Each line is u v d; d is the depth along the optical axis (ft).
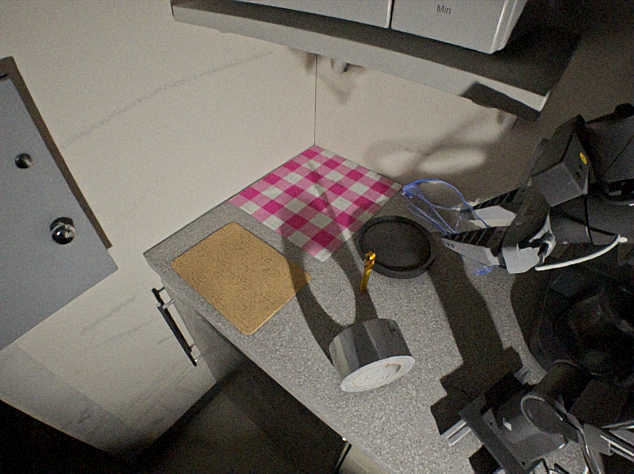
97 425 2.802
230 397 4.067
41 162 1.326
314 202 2.828
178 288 2.190
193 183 2.471
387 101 2.680
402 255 2.373
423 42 1.162
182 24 1.808
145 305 2.651
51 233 1.434
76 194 1.797
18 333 1.565
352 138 3.139
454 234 1.163
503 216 1.179
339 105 3.013
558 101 1.892
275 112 2.805
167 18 1.722
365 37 1.169
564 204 0.890
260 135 2.798
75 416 2.531
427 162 2.767
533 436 1.341
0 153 1.178
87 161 1.763
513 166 2.313
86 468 3.713
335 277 2.284
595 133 0.762
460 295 2.203
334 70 2.726
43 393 2.176
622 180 0.759
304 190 2.940
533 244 0.885
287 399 1.991
